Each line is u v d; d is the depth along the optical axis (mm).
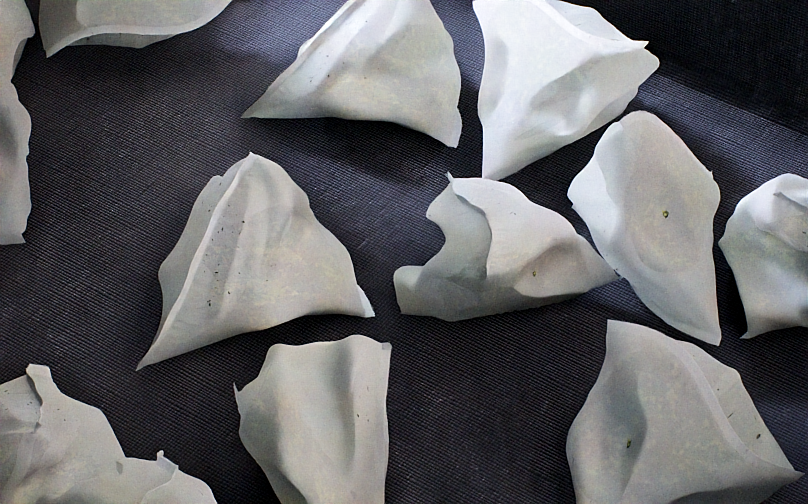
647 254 592
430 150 662
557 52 641
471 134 666
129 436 585
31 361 605
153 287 624
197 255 595
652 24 680
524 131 637
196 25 688
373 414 542
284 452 527
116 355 606
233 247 593
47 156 665
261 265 593
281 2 715
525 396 591
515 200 584
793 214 586
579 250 594
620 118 670
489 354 602
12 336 612
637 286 599
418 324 611
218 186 604
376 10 655
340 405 543
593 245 631
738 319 609
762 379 593
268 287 594
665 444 538
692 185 605
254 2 715
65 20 678
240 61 694
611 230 598
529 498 566
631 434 543
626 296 616
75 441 559
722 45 668
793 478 545
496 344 605
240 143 666
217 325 593
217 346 607
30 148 667
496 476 572
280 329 611
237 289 591
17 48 679
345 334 609
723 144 660
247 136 669
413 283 592
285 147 665
